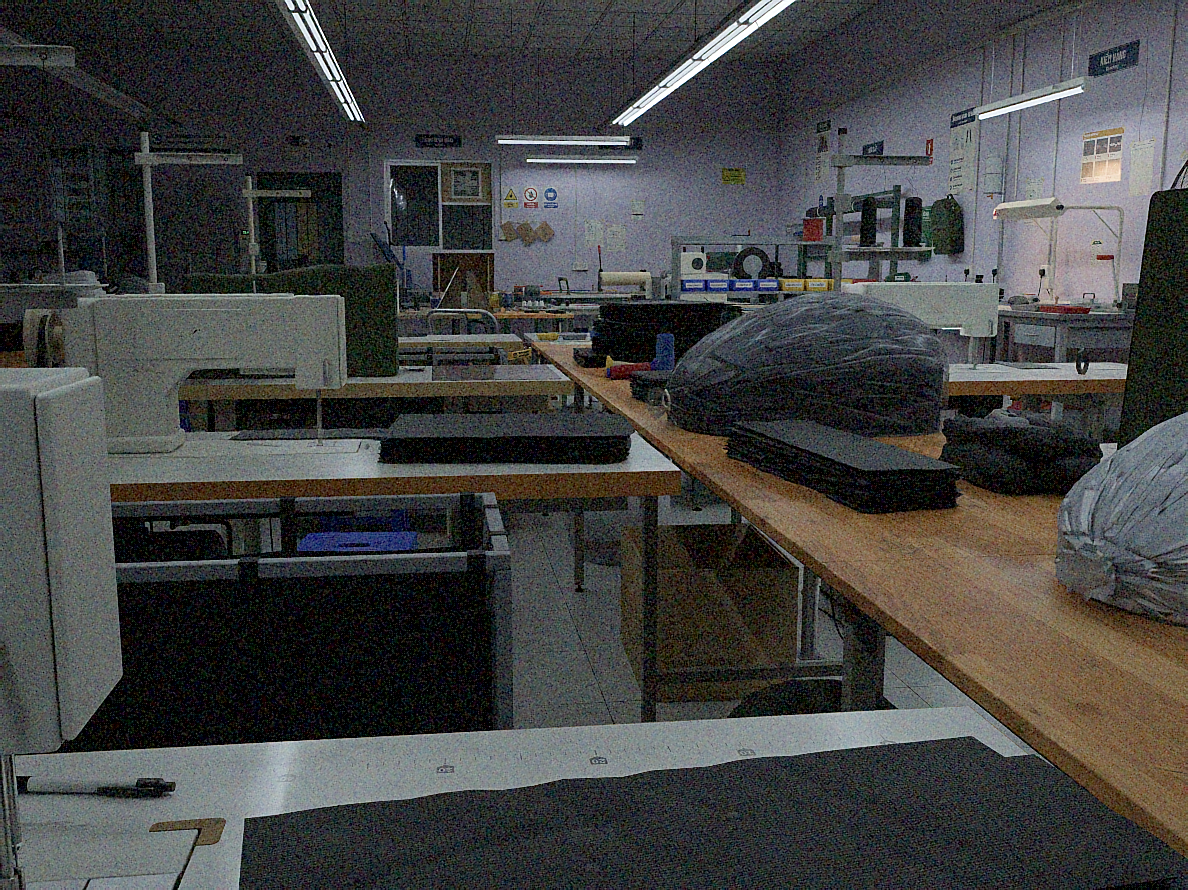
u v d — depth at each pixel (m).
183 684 1.377
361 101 12.284
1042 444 1.606
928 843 0.532
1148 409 1.905
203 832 0.657
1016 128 7.658
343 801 0.697
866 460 1.584
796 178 12.297
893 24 9.644
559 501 2.054
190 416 7.221
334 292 3.389
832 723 0.815
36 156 11.941
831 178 11.221
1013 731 0.843
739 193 12.970
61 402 0.501
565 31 11.147
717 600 2.849
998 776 0.601
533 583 3.973
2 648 0.496
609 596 3.815
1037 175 7.406
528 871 0.509
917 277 9.063
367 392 3.232
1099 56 6.690
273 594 1.717
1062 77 7.088
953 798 0.576
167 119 11.534
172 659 1.370
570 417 2.125
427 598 1.748
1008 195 7.784
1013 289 7.745
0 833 0.548
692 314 3.752
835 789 0.589
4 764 0.546
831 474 1.614
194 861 0.626
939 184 8.838
